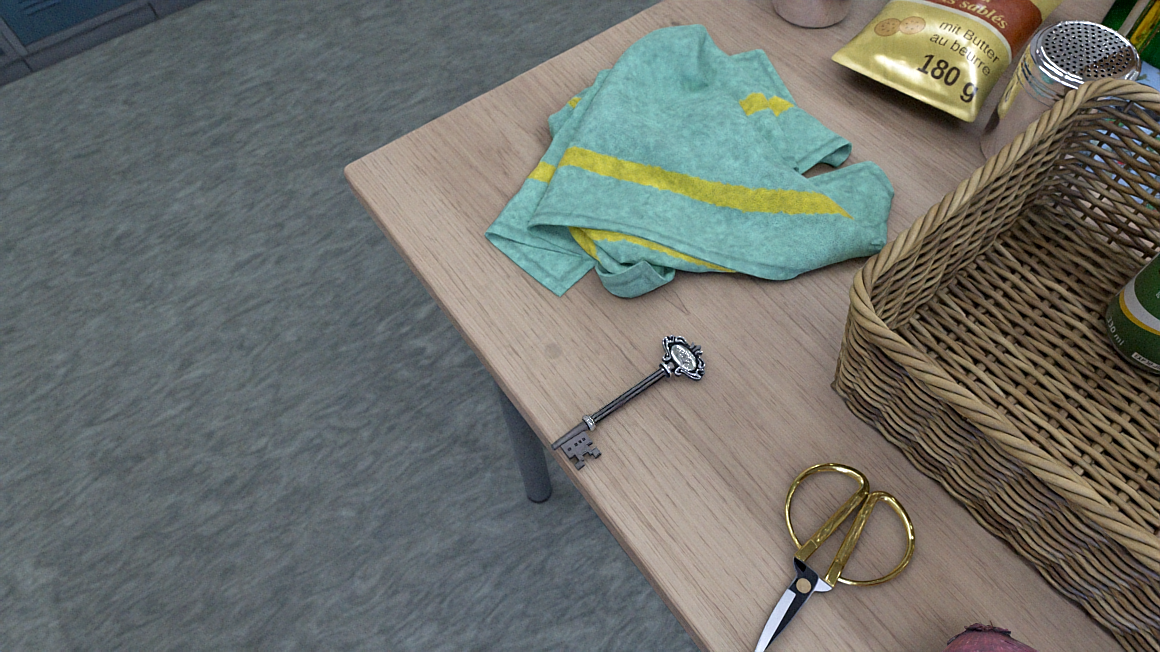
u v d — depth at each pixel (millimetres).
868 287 409
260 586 1174
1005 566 438
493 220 579
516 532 1203
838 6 659
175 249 1512
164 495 1254
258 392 1344
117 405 1341
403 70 1753
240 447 1292
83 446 1303
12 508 1251
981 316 513
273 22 1856
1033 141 460
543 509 1220
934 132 609
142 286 1469
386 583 1170
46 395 1356
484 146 618
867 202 564
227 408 1330
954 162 593
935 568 439
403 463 1268
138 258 1504
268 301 1442
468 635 1128
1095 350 500
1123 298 478
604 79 622
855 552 445
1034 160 492
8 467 1288
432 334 1393
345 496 1242
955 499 459
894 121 617
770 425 487
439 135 626
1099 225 539
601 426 490
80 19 1762
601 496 467
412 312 1418
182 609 1161
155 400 1343
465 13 1849
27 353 1401
